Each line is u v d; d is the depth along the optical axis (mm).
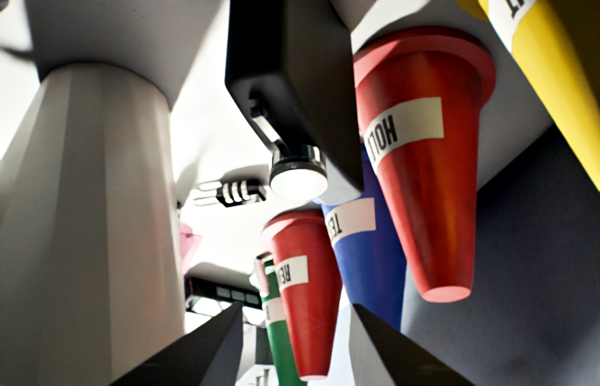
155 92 310
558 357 354
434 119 267
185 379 71
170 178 295
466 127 271
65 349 198
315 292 437
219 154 377
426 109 269
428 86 273
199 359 77
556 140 381
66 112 269
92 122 268
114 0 259
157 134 292
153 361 76
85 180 246
